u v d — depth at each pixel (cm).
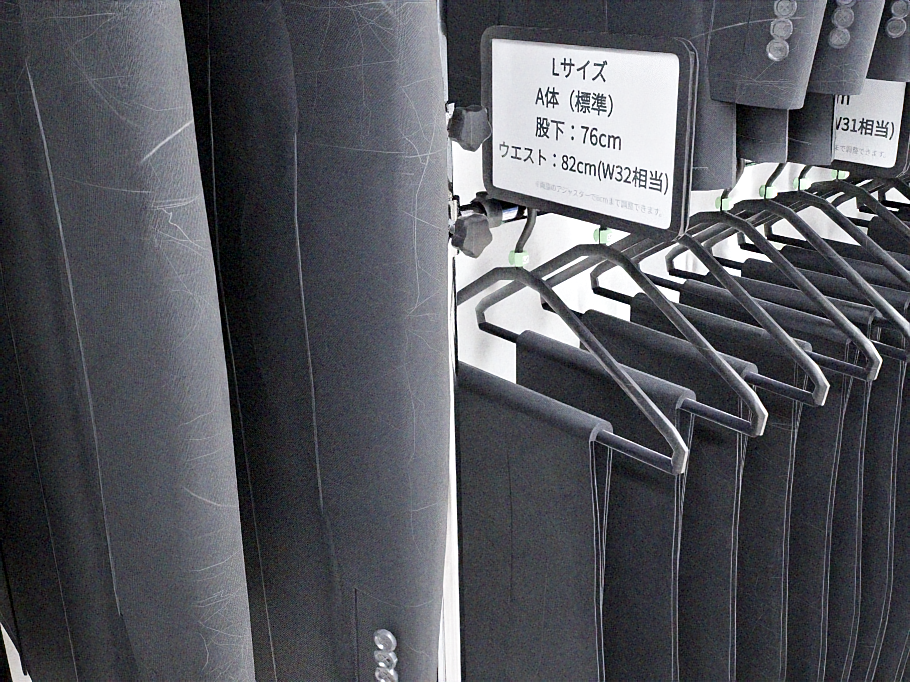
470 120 81.5
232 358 64.1
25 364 56.3
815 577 127.1
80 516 54.0
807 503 125.0
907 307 124.2
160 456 45.7
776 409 114.4
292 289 55.2
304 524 61.8
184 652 50.1
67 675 65.6
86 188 42.9
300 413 58.7
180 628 49.4
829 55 72.9
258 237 56.7
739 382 93.9
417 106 47.0
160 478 46.2
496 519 108.9
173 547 47.3
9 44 43.4
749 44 70.1
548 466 98.7
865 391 122.5
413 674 60.0
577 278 145.6
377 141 48.0
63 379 50.5
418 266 49.7
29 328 53.7
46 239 47.5
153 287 42.2
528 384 116.6
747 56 70.5
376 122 47.7
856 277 112.7
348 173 49.6
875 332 121.3
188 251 41.8
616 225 79.3
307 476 60.0
